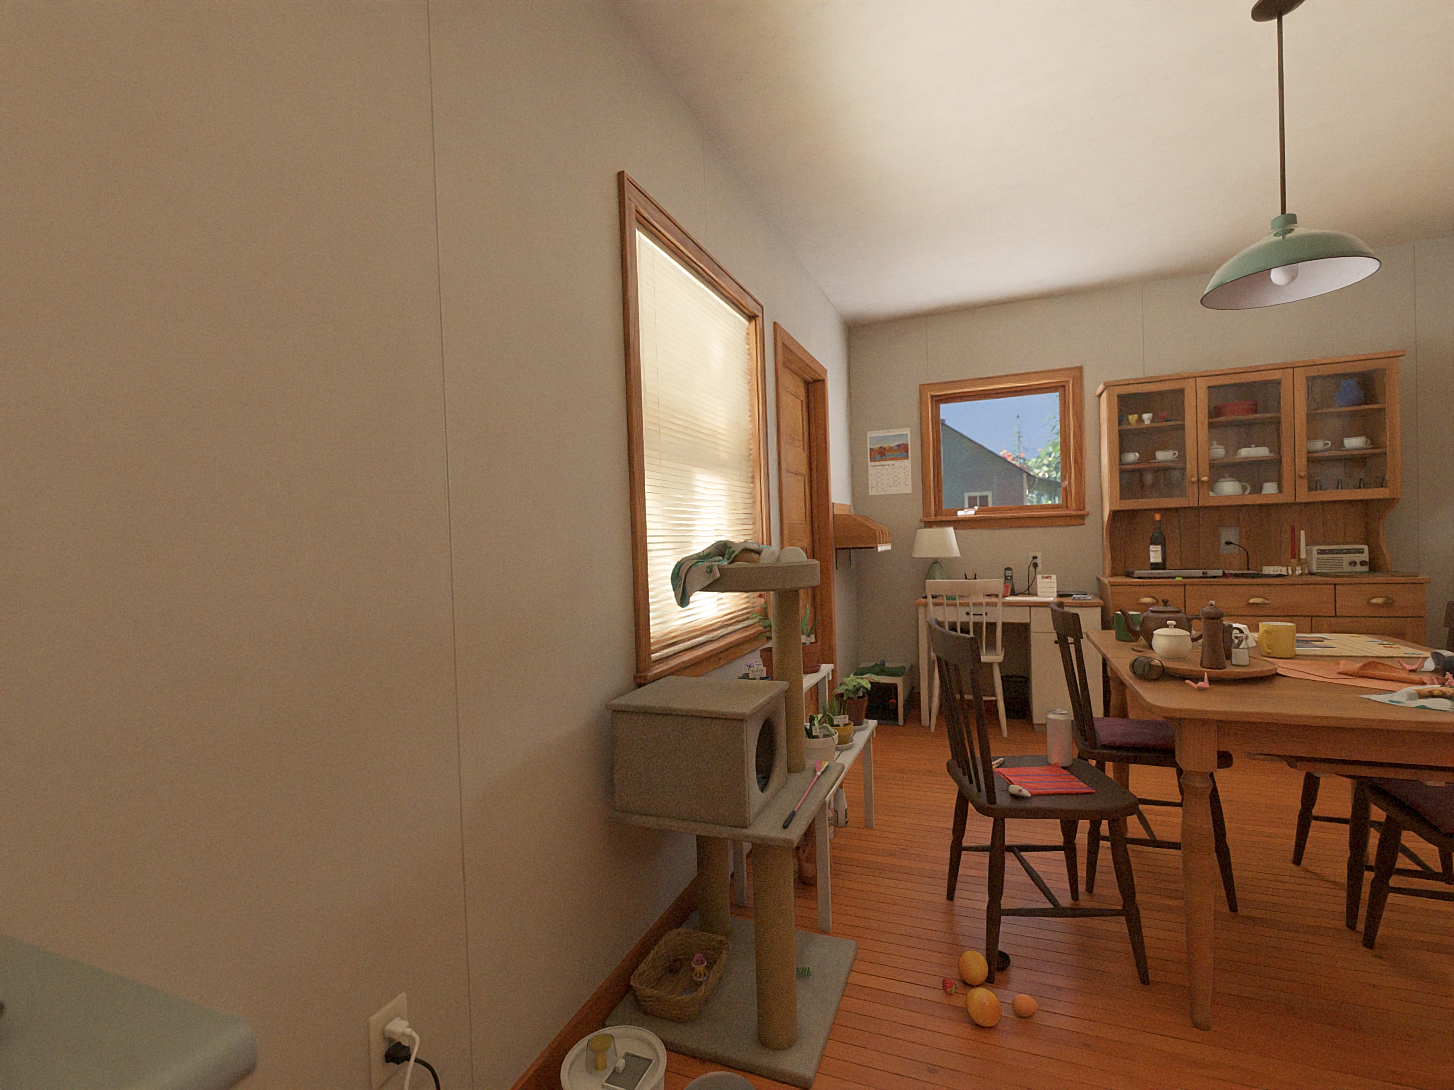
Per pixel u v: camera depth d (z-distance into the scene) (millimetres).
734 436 2615
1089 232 3223
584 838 1547
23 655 666
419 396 1134
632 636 1772
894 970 1756
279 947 893
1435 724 1290
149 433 770
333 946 965
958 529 4318
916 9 1817
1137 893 2085
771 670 2296
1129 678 1738
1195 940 1505
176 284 800
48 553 686
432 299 1166
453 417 1204
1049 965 1755
